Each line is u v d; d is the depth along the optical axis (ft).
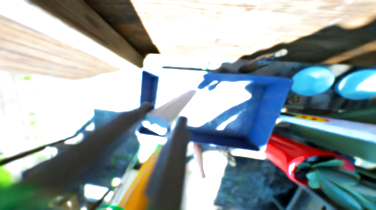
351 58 0.742
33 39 1.215
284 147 0.675
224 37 0.631
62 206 2.630
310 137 0.724
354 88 0.735
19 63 1.645
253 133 0.830
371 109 0.568
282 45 0.655
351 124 0.424
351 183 0.438
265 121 0.739
